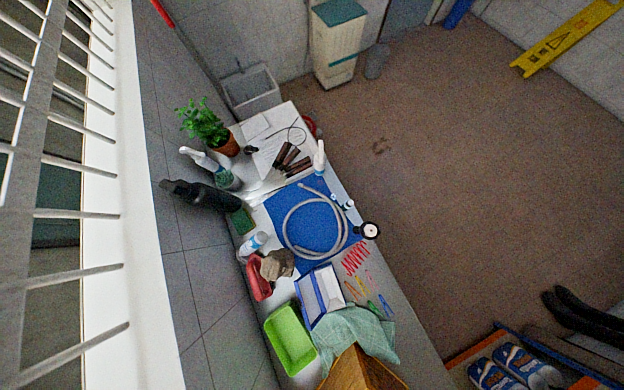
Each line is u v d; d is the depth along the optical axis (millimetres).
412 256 1214
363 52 1907
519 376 779
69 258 1103
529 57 1549
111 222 300
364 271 463
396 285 445
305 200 526
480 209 1273
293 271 449
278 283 471
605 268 1080
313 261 481
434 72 1733
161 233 293
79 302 1055
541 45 1462
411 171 1414
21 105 236
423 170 1409
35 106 249
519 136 1433
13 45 1292
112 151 353
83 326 249
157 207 310
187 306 276
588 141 1368
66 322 966
